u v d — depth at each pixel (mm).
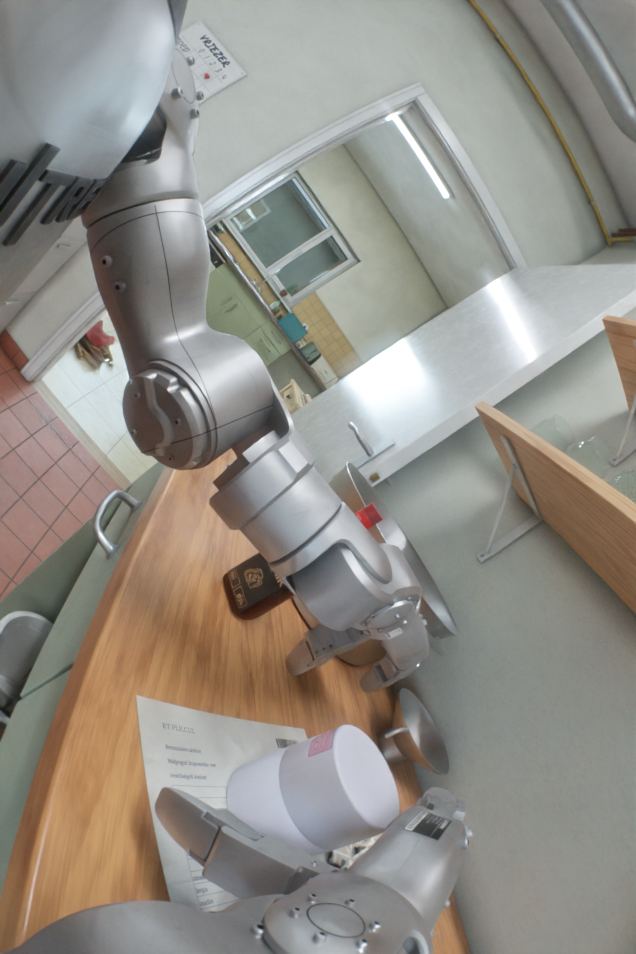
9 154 52
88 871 121
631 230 1535
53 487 1398
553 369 1150
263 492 222
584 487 476
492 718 537
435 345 1395
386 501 1152
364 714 520
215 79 1162
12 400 1394
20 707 275
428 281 4979
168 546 379
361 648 549
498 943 271
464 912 325
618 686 455
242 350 228
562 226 1596
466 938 290
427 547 918
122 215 166
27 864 103
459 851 129
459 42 1184
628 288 880
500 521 844
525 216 1565
